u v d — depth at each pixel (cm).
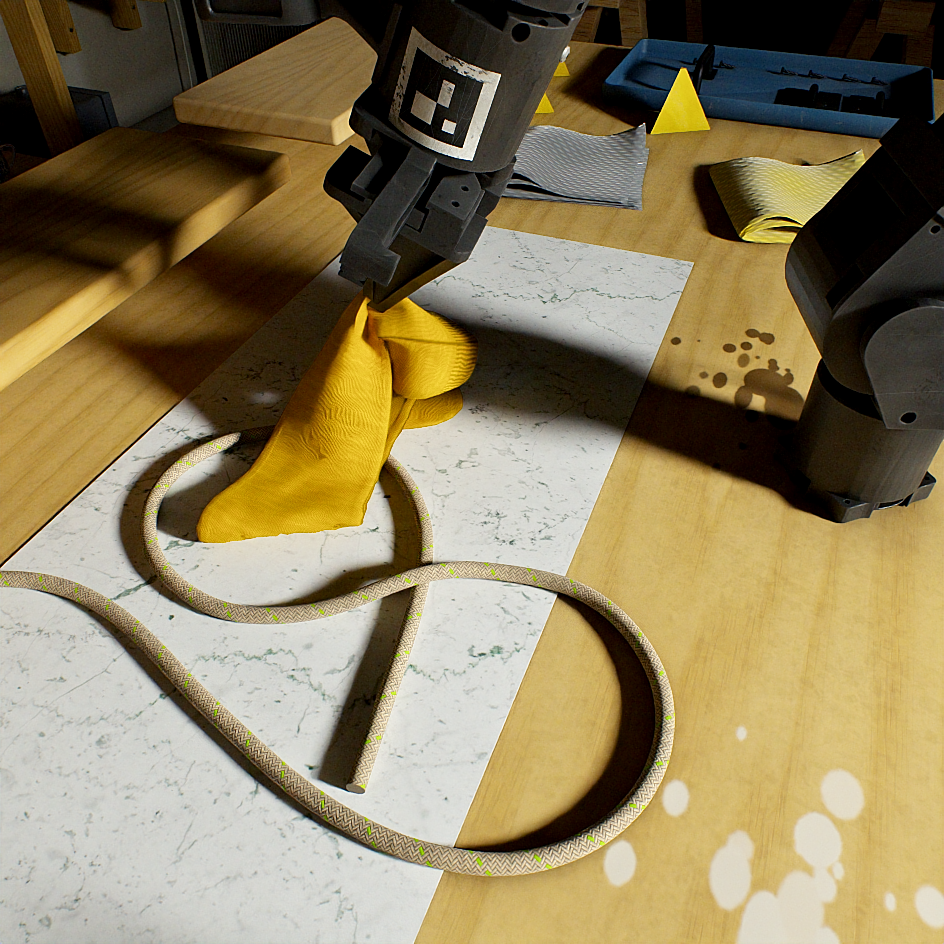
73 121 190.9
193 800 28.2
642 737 29.9
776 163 64.2
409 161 28.7
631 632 32.5
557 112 78.3
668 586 35.2
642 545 36.9
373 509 38.6
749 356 47.9
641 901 25.8
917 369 30.9
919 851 26.8
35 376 46.9
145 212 47.1
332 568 35.9
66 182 50.3
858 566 35.9
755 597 34.7
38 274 41.8
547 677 31.8
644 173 67.5
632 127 75.3
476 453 41.5
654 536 37.3
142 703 31.0
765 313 51.4
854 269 30.6
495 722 30.3
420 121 28.0
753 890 26.0
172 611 34.2
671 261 56.2
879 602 34.4
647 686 31.5
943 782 28.6
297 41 72.5
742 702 31.0
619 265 55.8
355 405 38.6
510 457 41.3
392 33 27.5
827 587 35.1
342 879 26.2
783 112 74.0
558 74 86.3
